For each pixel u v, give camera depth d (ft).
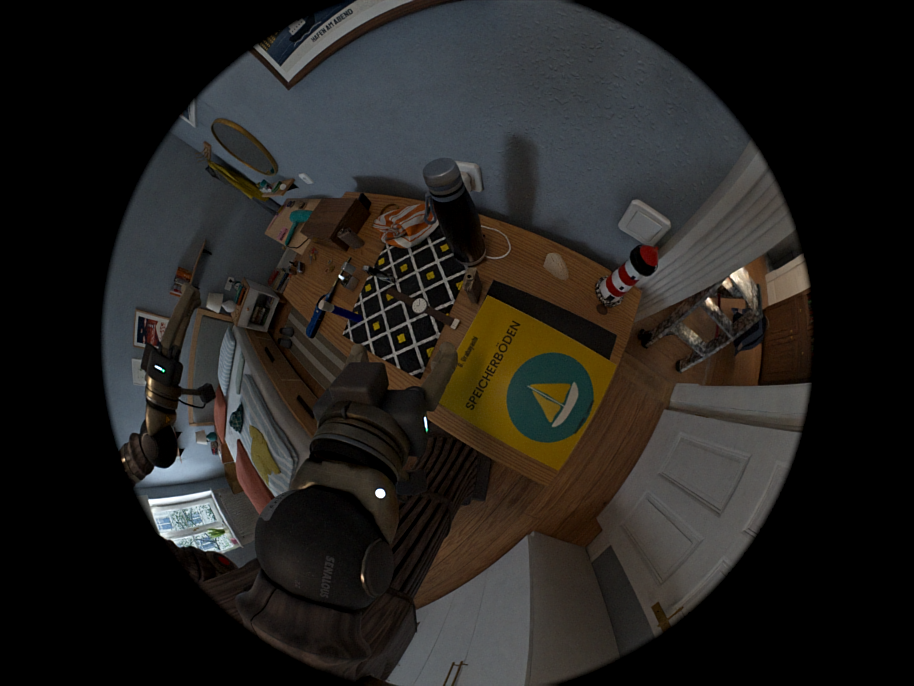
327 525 0.169
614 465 3.251
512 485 3.742
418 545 1.221
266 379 4.229
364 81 0.511
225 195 2.690
